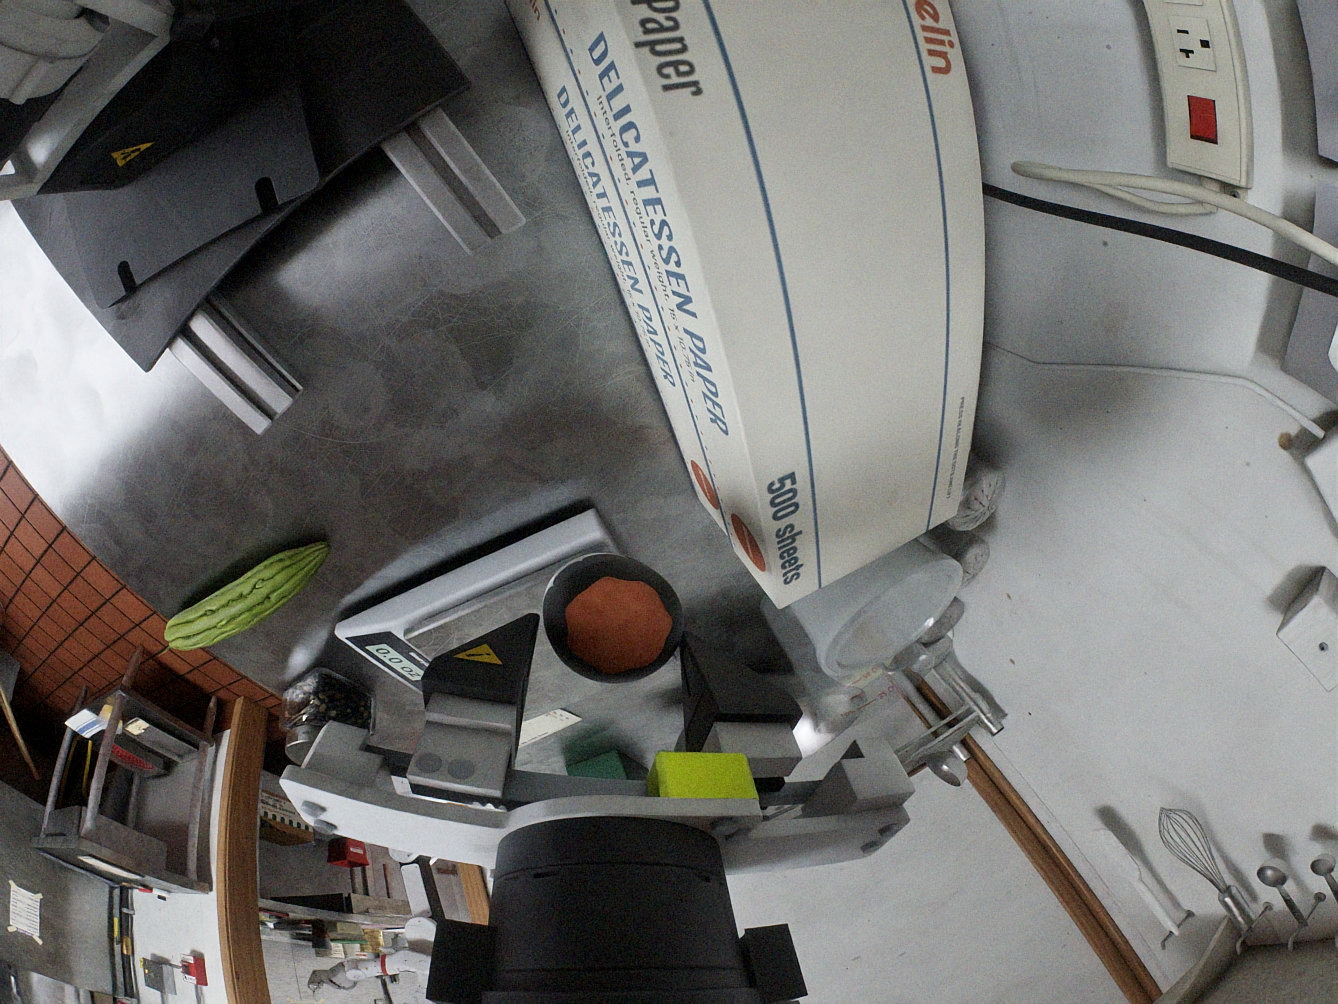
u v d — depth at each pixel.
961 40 0.181
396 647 0.300
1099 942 0.322
